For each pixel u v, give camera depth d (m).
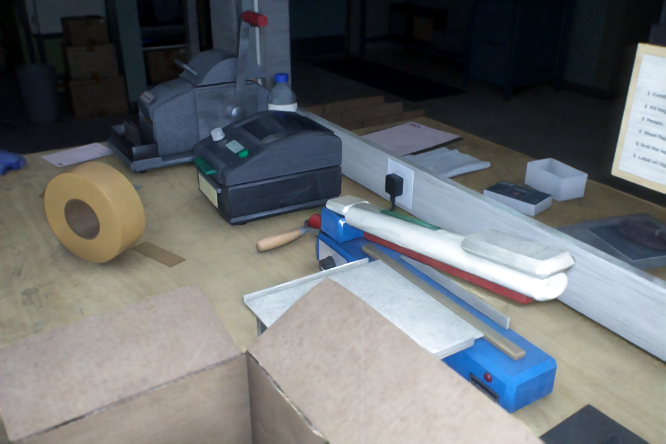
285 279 1.055
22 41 5.364
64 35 4.760
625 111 0.809
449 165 1.740
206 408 0.642
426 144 1.913
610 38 5.272
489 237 0.759
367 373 0.562
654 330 0.858
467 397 0.506
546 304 0.991
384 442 0.511
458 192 1.134
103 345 0.629
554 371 0.772
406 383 0.539
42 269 1.081
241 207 1.210
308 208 1.291
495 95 5.592
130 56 4.872
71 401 0.575
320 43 6.949
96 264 1.097
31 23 4.711
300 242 1.174
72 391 0.583
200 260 1.111
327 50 7.028
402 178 1.259
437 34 6.385
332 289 0.650
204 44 7.535
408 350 0.559
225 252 1.138
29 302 0.990
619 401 0.795
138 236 1.098
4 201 1.334
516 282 0.706
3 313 0.963
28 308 0.975
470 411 0.498
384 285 0.903
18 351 0.612
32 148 4.270
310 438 0.555
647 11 5.281
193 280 1.051
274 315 0.834
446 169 1.709
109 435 0.587
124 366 0.613
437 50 6.396
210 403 0.642
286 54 3.652
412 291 0.889
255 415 0.666
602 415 0.769
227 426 0.667
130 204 1.057
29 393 0.576
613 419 0.767
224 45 3.601
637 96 0.790
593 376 0.838
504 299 1.003
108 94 4.900
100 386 0.592
